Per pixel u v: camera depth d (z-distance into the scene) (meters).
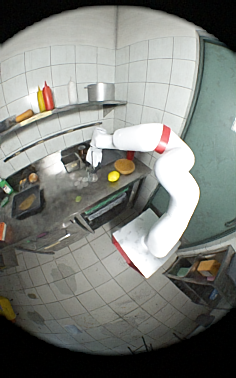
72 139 0.878
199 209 0.657
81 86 0.562
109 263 0.975
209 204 0.554
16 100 0.326
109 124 1.008
